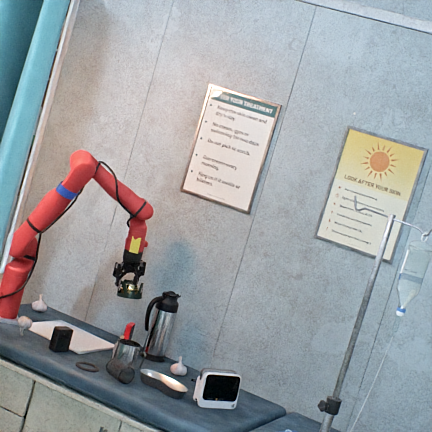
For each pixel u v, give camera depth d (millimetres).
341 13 4081
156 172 4428
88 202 4570
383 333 4019
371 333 4039
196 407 3846
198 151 4337
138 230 4213
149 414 3726
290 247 4176
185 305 4374
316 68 4126
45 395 3928
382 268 4019
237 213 4272
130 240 4231
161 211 4419
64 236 4623
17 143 3131
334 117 4096
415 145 3950
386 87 4008
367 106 4040
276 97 4197
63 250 4626
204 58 4331
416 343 3965
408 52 3971
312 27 4132
